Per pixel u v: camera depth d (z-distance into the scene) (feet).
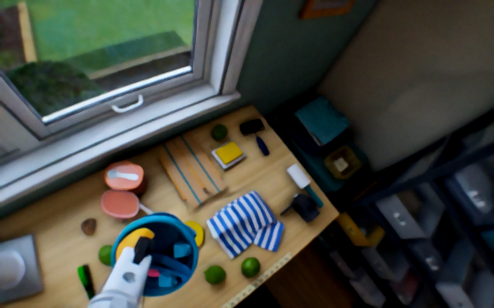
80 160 2.001
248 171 3.015
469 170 2.362
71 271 1.967
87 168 2.348
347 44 3.816
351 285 4.868
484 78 2.348
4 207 1.883
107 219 2.308
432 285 2.894
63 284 1.888
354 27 3.374
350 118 4.529
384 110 3.828
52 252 1.993
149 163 2.733
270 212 2.702
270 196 2.921
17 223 2.004
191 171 2.747
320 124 3.902
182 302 2.113
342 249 5.015
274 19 2.144
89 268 2.032
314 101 4.130
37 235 2.019
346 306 5.042
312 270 5.316
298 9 2.208
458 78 2.626
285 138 4.283
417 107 3.310
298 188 3.076
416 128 3.471
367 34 3.431
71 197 2.303
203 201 2.606
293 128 3.999
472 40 2.277
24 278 1.755
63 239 2.084
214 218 2.536
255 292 4.770
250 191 2.887
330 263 5.052
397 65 3.278
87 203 2.325
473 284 2.993
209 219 2.547
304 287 5.071
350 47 3.798
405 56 3.109
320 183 4.063
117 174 2.246
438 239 3.217
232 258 2.437
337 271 4.992
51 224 2.114
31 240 1.937
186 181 2.669
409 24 2.835
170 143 2.849
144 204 2.490
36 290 1.743
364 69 3.786
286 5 2.052
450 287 2.639
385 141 4.084
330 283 5.249
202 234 2.439
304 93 4.821
